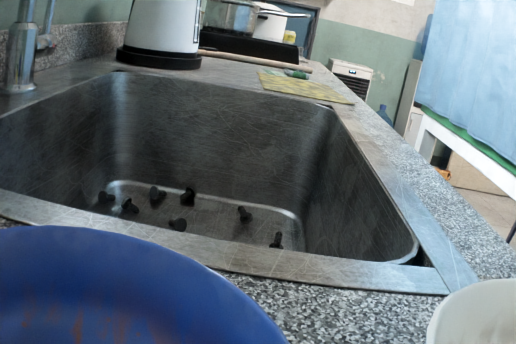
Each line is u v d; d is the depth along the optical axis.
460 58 1.090
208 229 0.614
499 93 0.845
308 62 1.505
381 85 3.722
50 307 0.110
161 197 0.676
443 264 0.242
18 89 0.394
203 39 1.138
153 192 0.661
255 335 0.100
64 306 0.112
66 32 0.599
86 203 0.574
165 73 0.684
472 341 0.136
